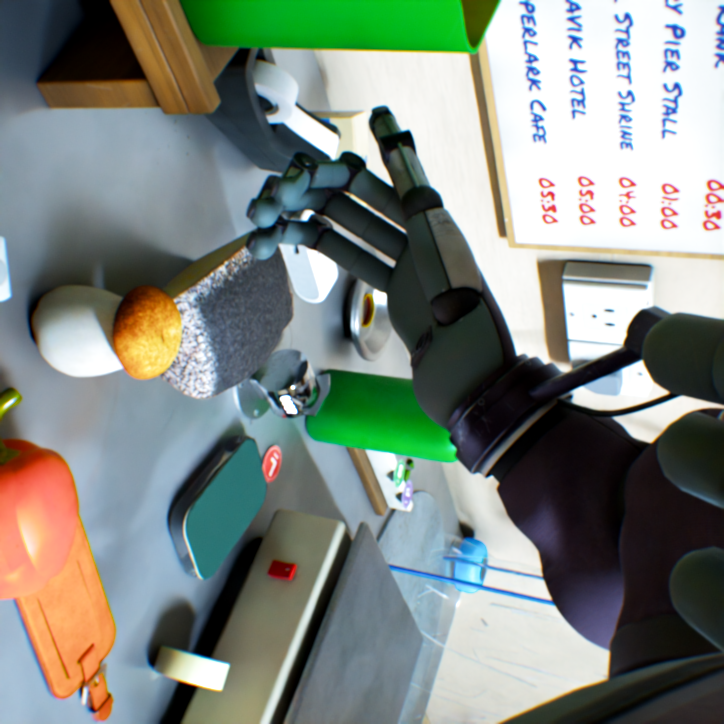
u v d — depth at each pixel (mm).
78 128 532
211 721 669
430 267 415
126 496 613
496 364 399
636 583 303
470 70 757
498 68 729
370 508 1044
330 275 782
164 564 664
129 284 591
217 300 537
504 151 793
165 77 450
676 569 145
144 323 479
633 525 318
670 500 308
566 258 888
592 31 676
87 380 563
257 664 690
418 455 819
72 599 563
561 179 796
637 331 340
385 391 837
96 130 546
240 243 588
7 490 427
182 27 427
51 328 496
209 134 658
